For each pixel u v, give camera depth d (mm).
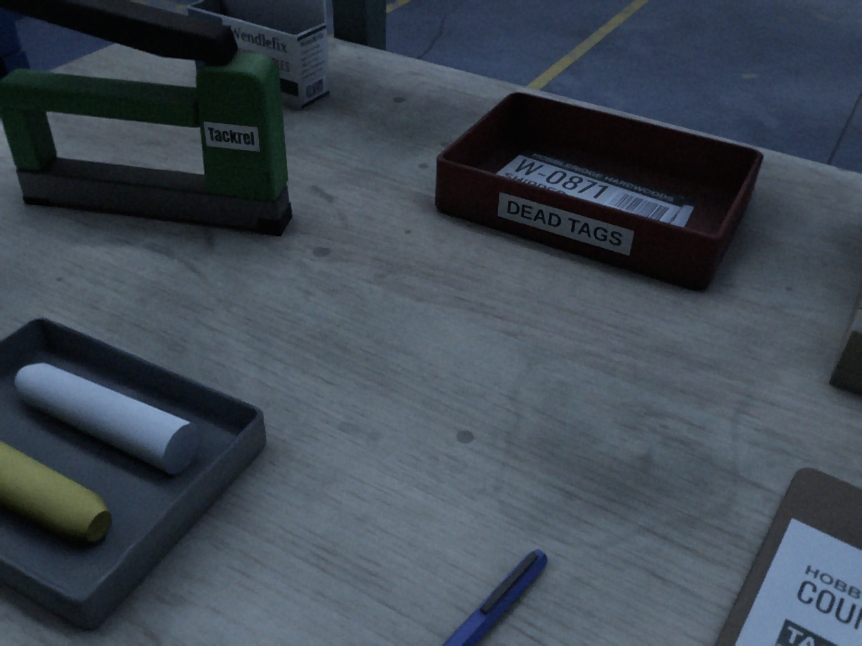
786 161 658
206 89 499
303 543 372
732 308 511
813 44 3340
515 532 379
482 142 622
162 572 359
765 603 350
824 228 584
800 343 487
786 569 363
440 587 357
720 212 589
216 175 535
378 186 612
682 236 506
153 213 567
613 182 614
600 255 541
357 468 406
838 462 416
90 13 487
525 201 546
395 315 498
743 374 465
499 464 410
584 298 515
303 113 702
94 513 355
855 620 345
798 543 374
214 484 381
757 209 601
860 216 597
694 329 494
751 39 3364
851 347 442
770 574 361
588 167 634
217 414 422
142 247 545
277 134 526
